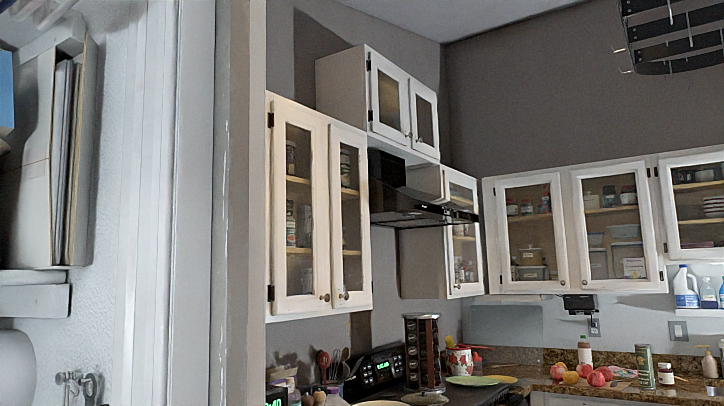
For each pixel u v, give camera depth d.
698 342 2.728
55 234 0.627
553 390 2.534
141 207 0.568
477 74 3.653
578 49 3.268
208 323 0.572
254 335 0.629
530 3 3.122
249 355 0.618
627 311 2.937
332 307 1.786
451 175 2.843
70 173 0.649
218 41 0.627
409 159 2.702
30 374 0.679
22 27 0.726
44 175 0.650
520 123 3.429
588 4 3.265
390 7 2.801
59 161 0.641
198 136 0.590
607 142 3.104
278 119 1.629
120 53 0.658
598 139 3.135
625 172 2.743
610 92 3.127
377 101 2.206
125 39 0.655
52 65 0.674
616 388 2.419
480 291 3.040
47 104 0.669
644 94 3.018
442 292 2.671
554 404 2.546
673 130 2.911
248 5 0.651
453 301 3.420
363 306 1.962
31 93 0.702
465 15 3.162
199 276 0.568
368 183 2.107
